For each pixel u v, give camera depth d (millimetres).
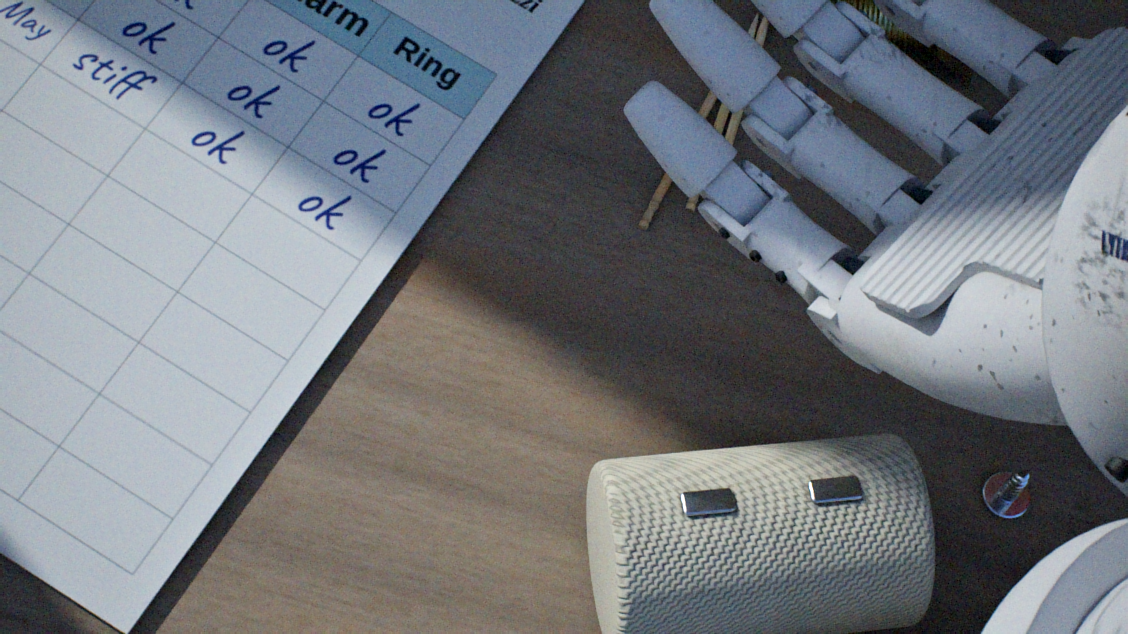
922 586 521
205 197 578
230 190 579
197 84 590
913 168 606
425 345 571
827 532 514
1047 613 265
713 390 574
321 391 563
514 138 597
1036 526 569
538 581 550
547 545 554
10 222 569
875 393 579
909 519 517
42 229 570
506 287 580
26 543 537
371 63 598
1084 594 269
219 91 590
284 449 556
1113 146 337
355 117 591
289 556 546
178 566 542
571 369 573
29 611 534
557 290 581
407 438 561
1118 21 631
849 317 437
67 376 555
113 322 562
